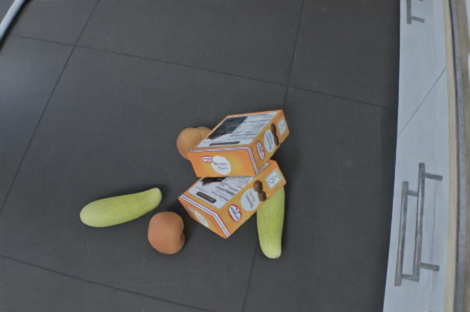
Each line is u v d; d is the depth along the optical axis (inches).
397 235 36.85
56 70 47.32
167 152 43.79
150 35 49.98
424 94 37.15
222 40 50.17
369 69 49.63
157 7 51.90
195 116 45.70
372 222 41.83
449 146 29.46
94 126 44.59
